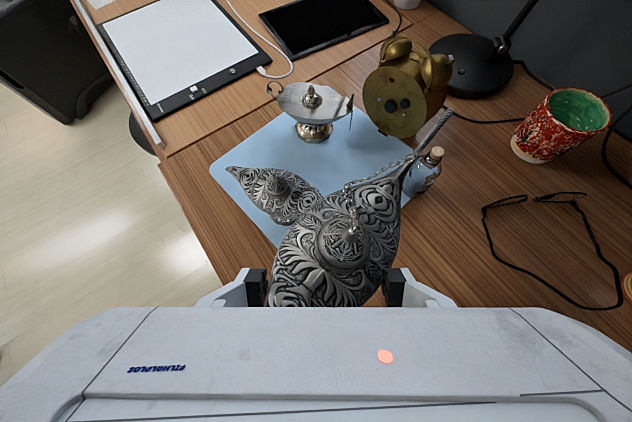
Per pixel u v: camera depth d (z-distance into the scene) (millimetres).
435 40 534
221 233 392
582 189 398
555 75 484
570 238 370
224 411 68
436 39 535
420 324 94
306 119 389
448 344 85
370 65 514
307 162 432
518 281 351
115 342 88
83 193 1304
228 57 525
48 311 1093
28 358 1028
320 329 92
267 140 452
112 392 71
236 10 595
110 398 72
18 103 1554
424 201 400
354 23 553
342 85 496
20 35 1158
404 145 438
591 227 375
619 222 377
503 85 460
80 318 1078
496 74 466
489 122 448
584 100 367
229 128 467
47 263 1173
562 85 484
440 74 320
